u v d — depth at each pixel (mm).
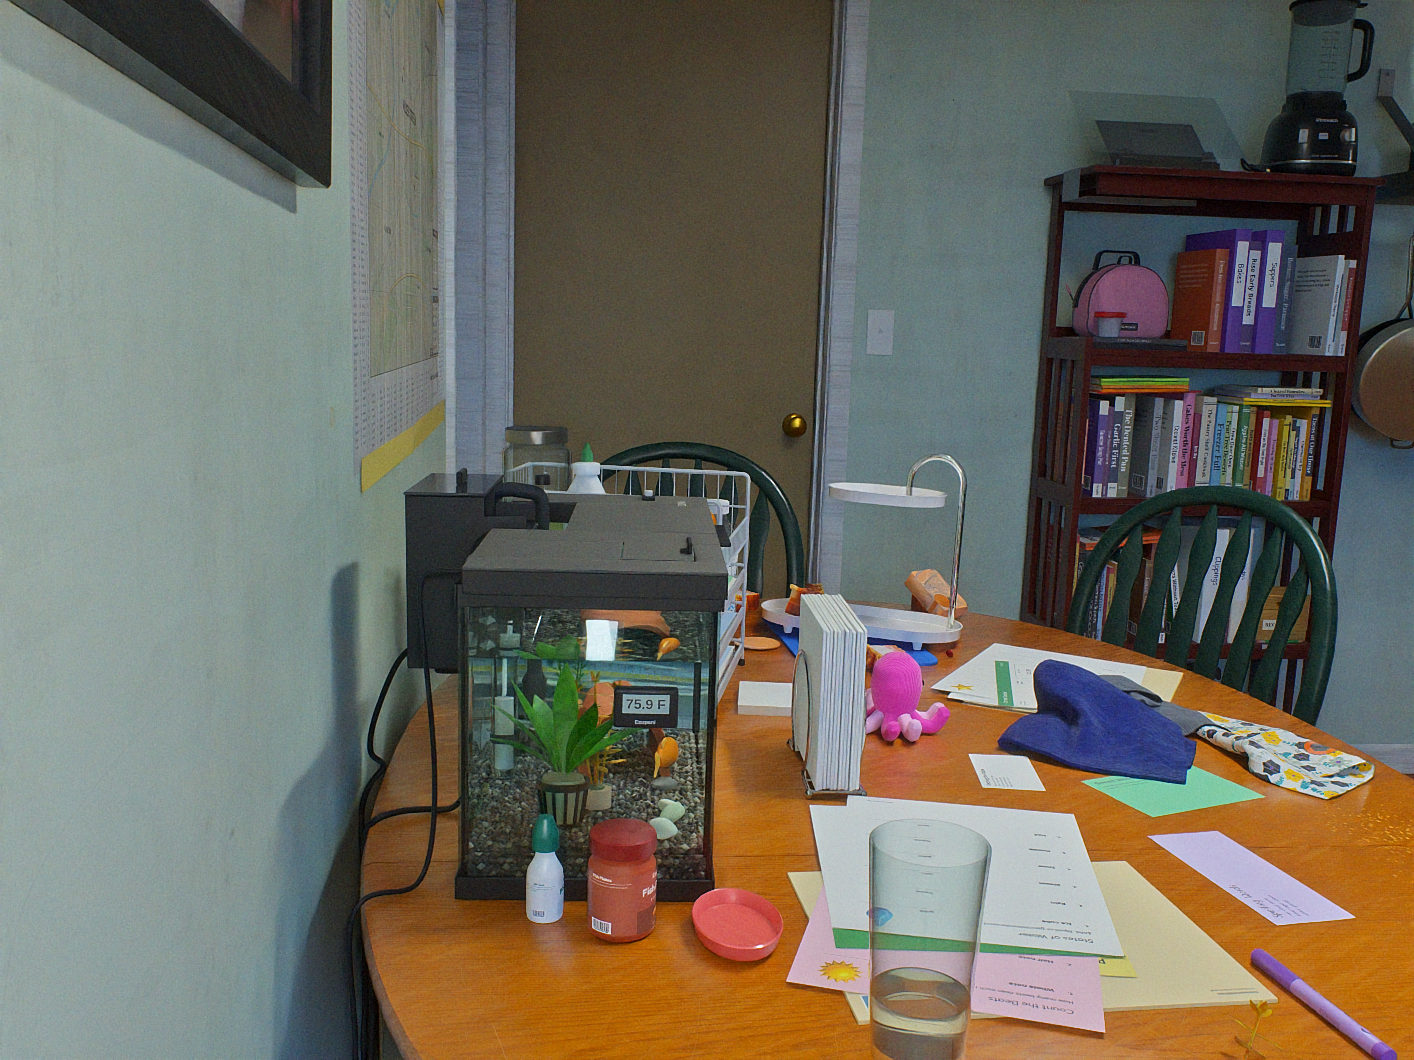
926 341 3242
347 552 1230
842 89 3102
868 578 3333
